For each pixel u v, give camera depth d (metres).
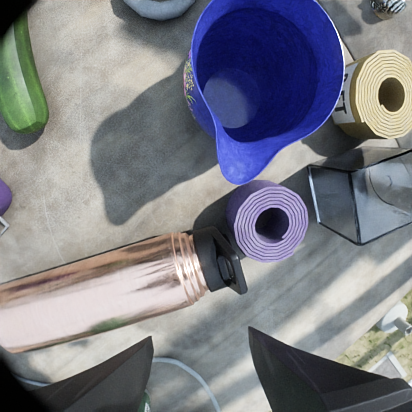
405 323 1.249
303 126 0.161
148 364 0.113
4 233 0.228
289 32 0.177
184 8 0.213
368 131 0.247
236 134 0.248
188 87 0.163
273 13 0.158
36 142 0.219
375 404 0.056
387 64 0.228
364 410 0.055
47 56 0.205
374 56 0.223
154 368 0.300
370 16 0.262
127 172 0.244
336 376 0.068
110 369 0.083
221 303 0.300
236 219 0.228
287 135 0.159
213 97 0.244
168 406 0.320
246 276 0.299
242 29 0.194
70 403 0.058
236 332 0.314
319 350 0.355
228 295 0.299
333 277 0.329
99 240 0.252
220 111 0.248
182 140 0.249
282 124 0.222
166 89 0.236
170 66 0.232
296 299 0.323
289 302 0.322
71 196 0.237
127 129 0.236
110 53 0.217
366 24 0.264
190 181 0.260
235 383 0.334
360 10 0.258
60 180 0.232
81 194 0.239
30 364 0.263
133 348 0.106
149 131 0.241
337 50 0.146
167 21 0.222
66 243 0.245
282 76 0.225
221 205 0.273
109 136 0.234
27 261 0.240
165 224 0.264
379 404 0.056
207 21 0.135
